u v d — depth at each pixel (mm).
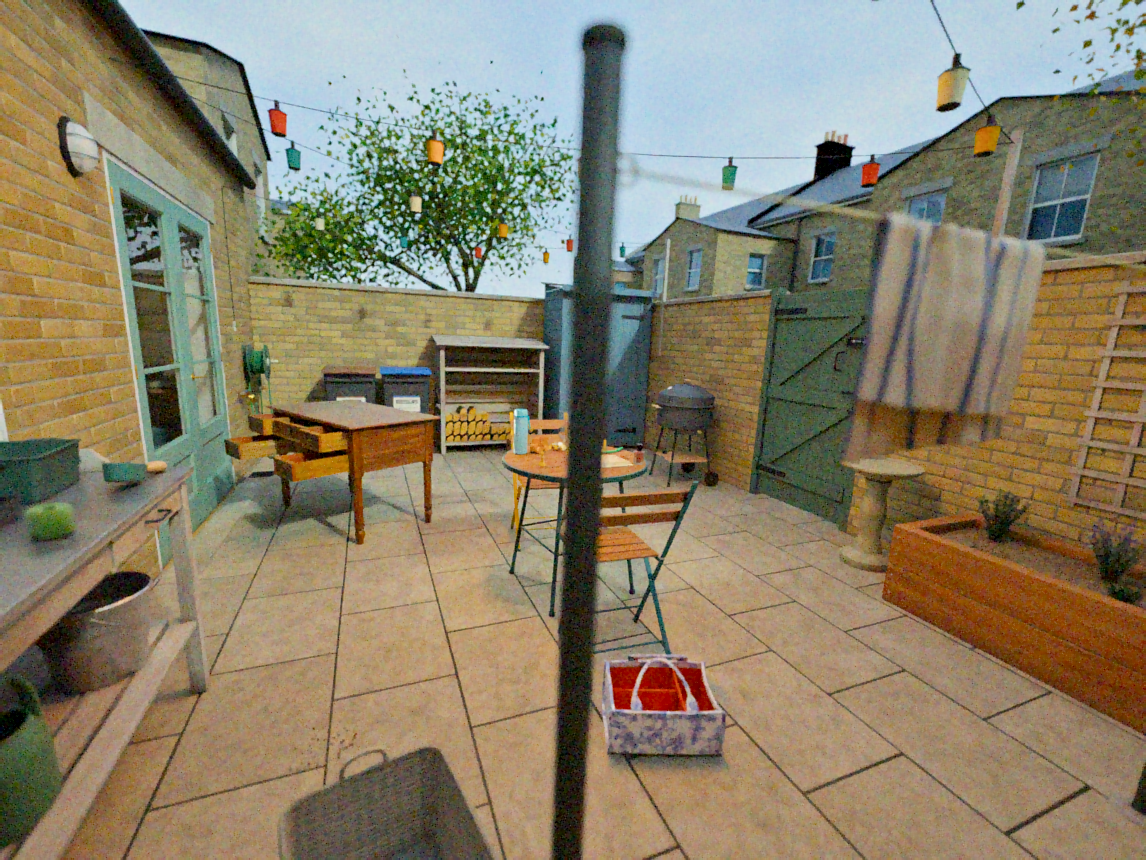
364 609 2447
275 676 1952
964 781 1598
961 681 2088
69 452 1470
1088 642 1960
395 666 2038
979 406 764
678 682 1859
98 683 1431
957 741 1762
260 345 5183
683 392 4638
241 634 2210
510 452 2714
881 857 1347
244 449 3261
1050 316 2561
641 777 1566
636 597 2670
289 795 1457
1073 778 1625
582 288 489
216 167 4099
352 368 5018
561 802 612
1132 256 2259
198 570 2763
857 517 3633
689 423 4619
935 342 697
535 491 4441
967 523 2804
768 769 1614
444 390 5497
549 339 6090
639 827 1402
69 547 1085
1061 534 2552
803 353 4055
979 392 759
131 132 2569
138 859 1267
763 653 2223
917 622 2533
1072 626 2003
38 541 1108
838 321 3742
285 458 3000
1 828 988
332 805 1187
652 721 1615
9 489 1303
